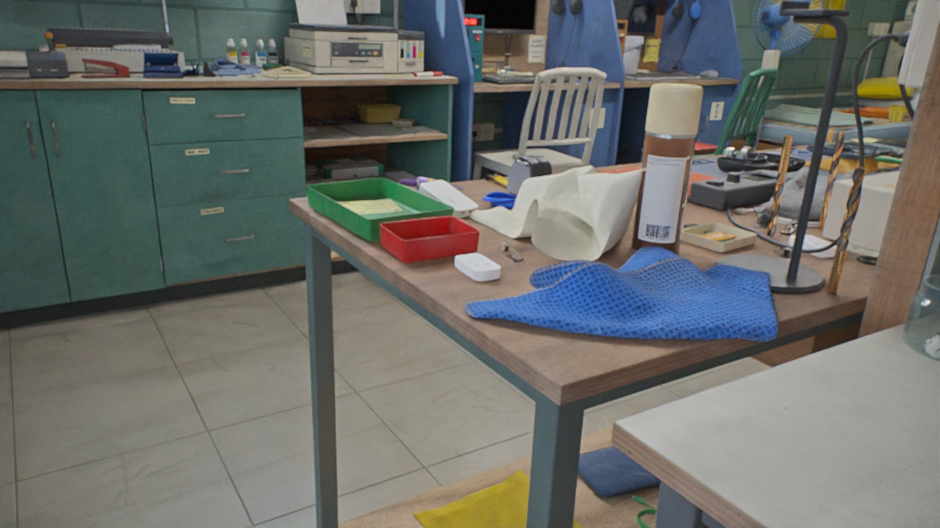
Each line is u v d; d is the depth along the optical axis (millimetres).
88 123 2210
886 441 480
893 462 457
